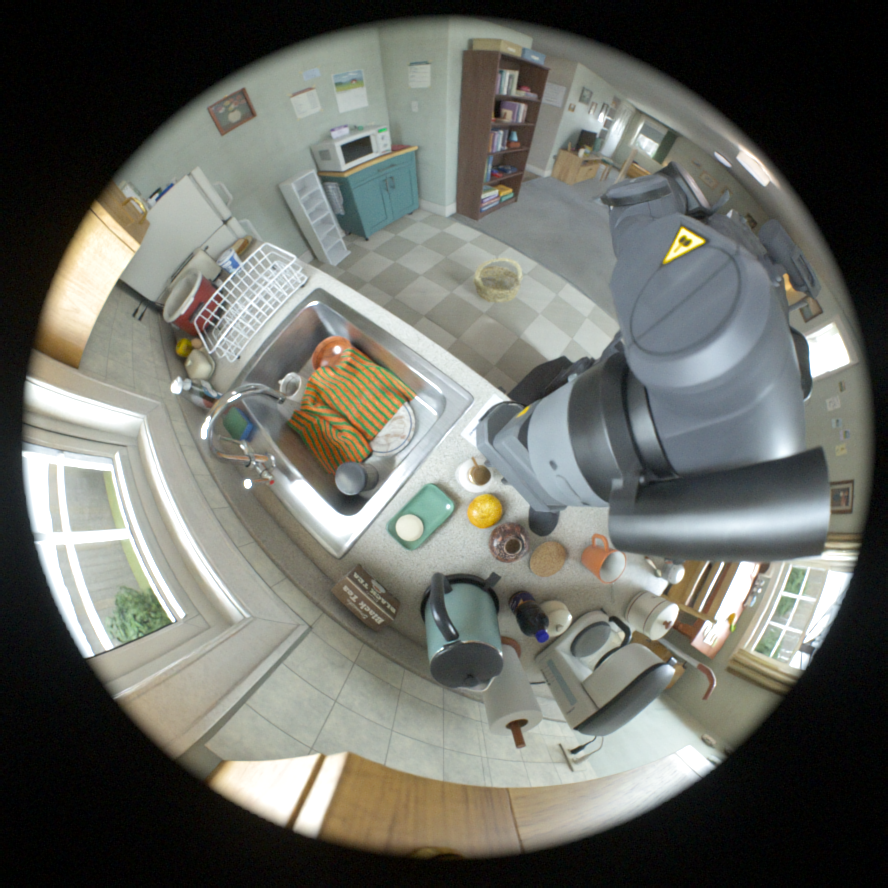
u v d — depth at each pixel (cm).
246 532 39.1
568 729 28.5
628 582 48.5
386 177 114.0
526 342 155.5
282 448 54.0
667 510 6.2
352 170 90.3
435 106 58.1
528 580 49.1
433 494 51.2
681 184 10.5
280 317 57.9
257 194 74.9
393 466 70.2
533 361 153.5
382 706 23.2
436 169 124.0
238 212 75.3
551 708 37.2
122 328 23.3
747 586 57.4
